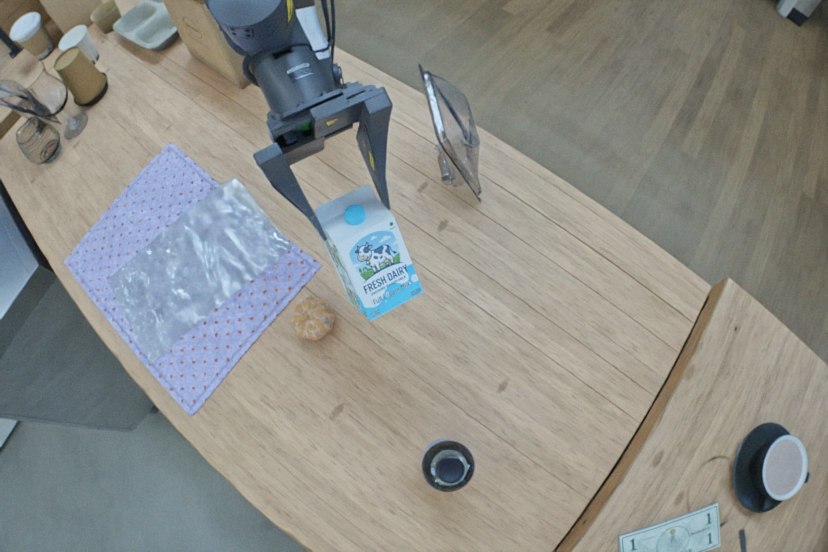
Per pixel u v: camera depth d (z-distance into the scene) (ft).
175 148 2.504
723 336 1.896
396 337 2.106
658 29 6.696
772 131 5.967
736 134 5.918
